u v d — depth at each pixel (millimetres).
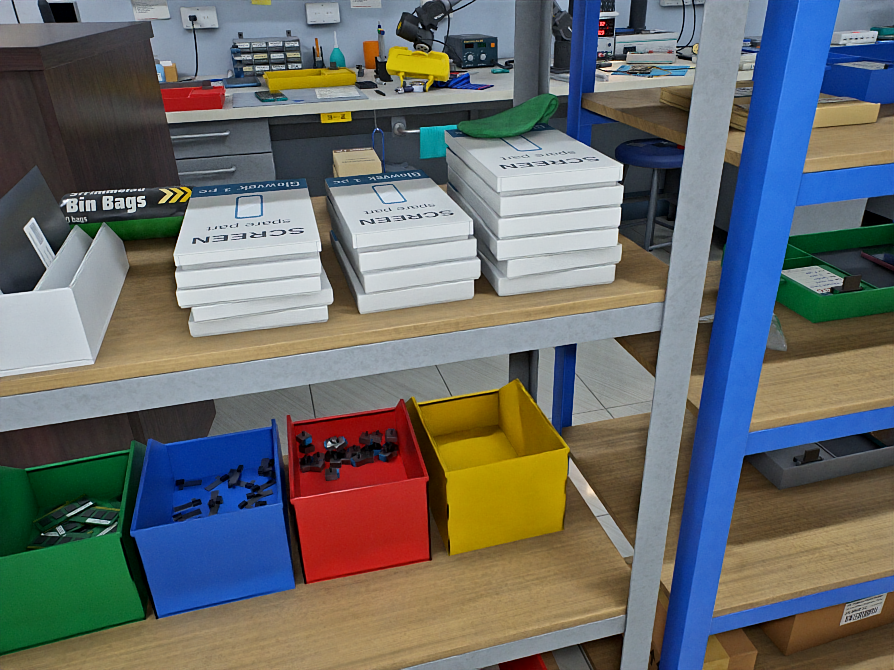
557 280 610
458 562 849
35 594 735
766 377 783
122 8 2589
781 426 721
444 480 815
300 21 2749
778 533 934
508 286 602
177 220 739
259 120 2118
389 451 1025
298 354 550
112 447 1493
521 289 606
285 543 789
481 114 3004
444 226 570
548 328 597
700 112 541
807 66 547
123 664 740
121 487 977
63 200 722
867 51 964
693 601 803
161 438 1567
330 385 2186
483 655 759
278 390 2170
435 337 573
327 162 3008
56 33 1369
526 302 594
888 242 1117
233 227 571
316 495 773
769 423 714
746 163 601
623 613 788
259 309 551
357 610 790
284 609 795
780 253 619
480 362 2287
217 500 947
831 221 2817
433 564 847
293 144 2941
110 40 1421
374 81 2493
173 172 1772
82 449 1489
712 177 569
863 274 1015
